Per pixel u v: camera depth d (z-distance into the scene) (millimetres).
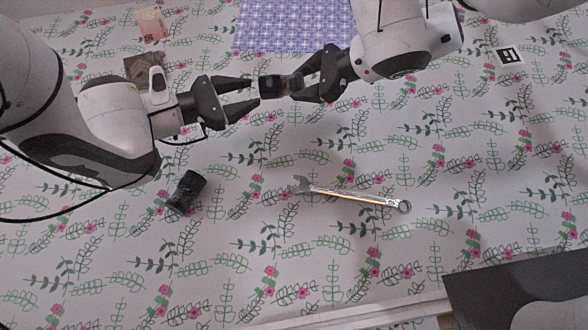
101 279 810
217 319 769
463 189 884
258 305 779
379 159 925
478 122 966
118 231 858
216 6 1179
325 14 1146
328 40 1098
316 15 1145
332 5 1163
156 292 795
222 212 872
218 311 776
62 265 826
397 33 569
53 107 439
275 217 864
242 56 1084
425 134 953
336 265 812
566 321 573
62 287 804
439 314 748
